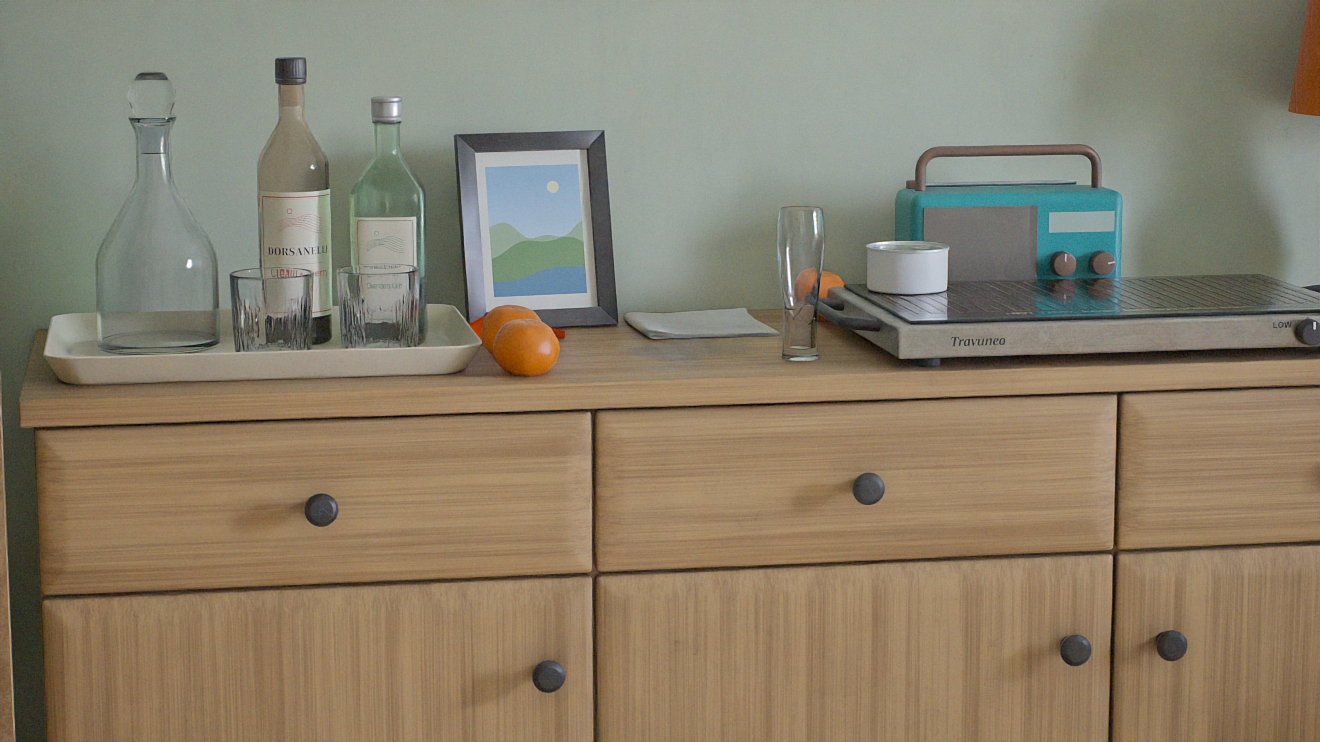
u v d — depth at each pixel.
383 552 2.702
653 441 2.731
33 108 3.022
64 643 2.664
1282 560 2.866
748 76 3.150
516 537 2.722
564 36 3.108
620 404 2.715
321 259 2.901
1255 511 2.850
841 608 2.790
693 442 2.738
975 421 2.784
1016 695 2.837
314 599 2.701
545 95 3.114
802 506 2.767
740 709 2.789
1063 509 2.814
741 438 2.745
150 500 2.656
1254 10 3.239
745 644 2.779
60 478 2.639
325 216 2.901
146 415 2.639
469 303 3.012
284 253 2.885
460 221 3.024
